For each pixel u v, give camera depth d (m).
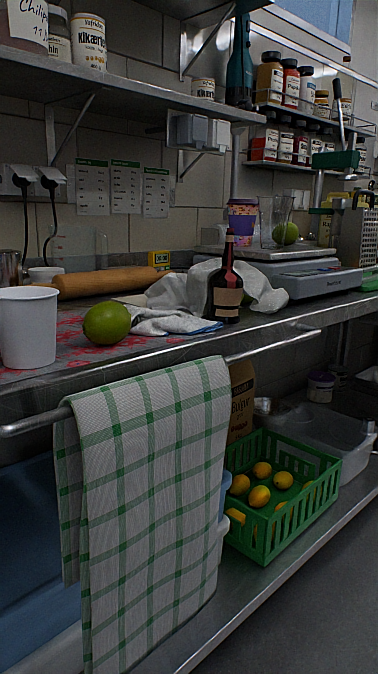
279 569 1.138
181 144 1.160
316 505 1.294
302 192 1.915
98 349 0.626
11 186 1.072
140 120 1.306
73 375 0.536
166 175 1.441
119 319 0.619
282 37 1.693
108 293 1.011
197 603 0.678
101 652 0.553
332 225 1.854
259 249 1.076
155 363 0.625
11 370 0.537
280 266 0.995
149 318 0.754
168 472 0.580
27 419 0.448
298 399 2.174
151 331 0.693
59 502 0.548
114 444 0.499
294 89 1.653
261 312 0.889
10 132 1.088
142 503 0.550
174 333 0.713
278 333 0.827
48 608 0.779
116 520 0.522
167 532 0.598
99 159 1.268
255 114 1.268
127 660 0.590
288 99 1.649
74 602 0.821
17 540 0.868
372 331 2.866
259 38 1.605
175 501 0.597
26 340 0.528
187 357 0.668
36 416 0.454
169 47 1.351
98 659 0.552
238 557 1.173
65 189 1.217
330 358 2.447
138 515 0.547
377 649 1.173
